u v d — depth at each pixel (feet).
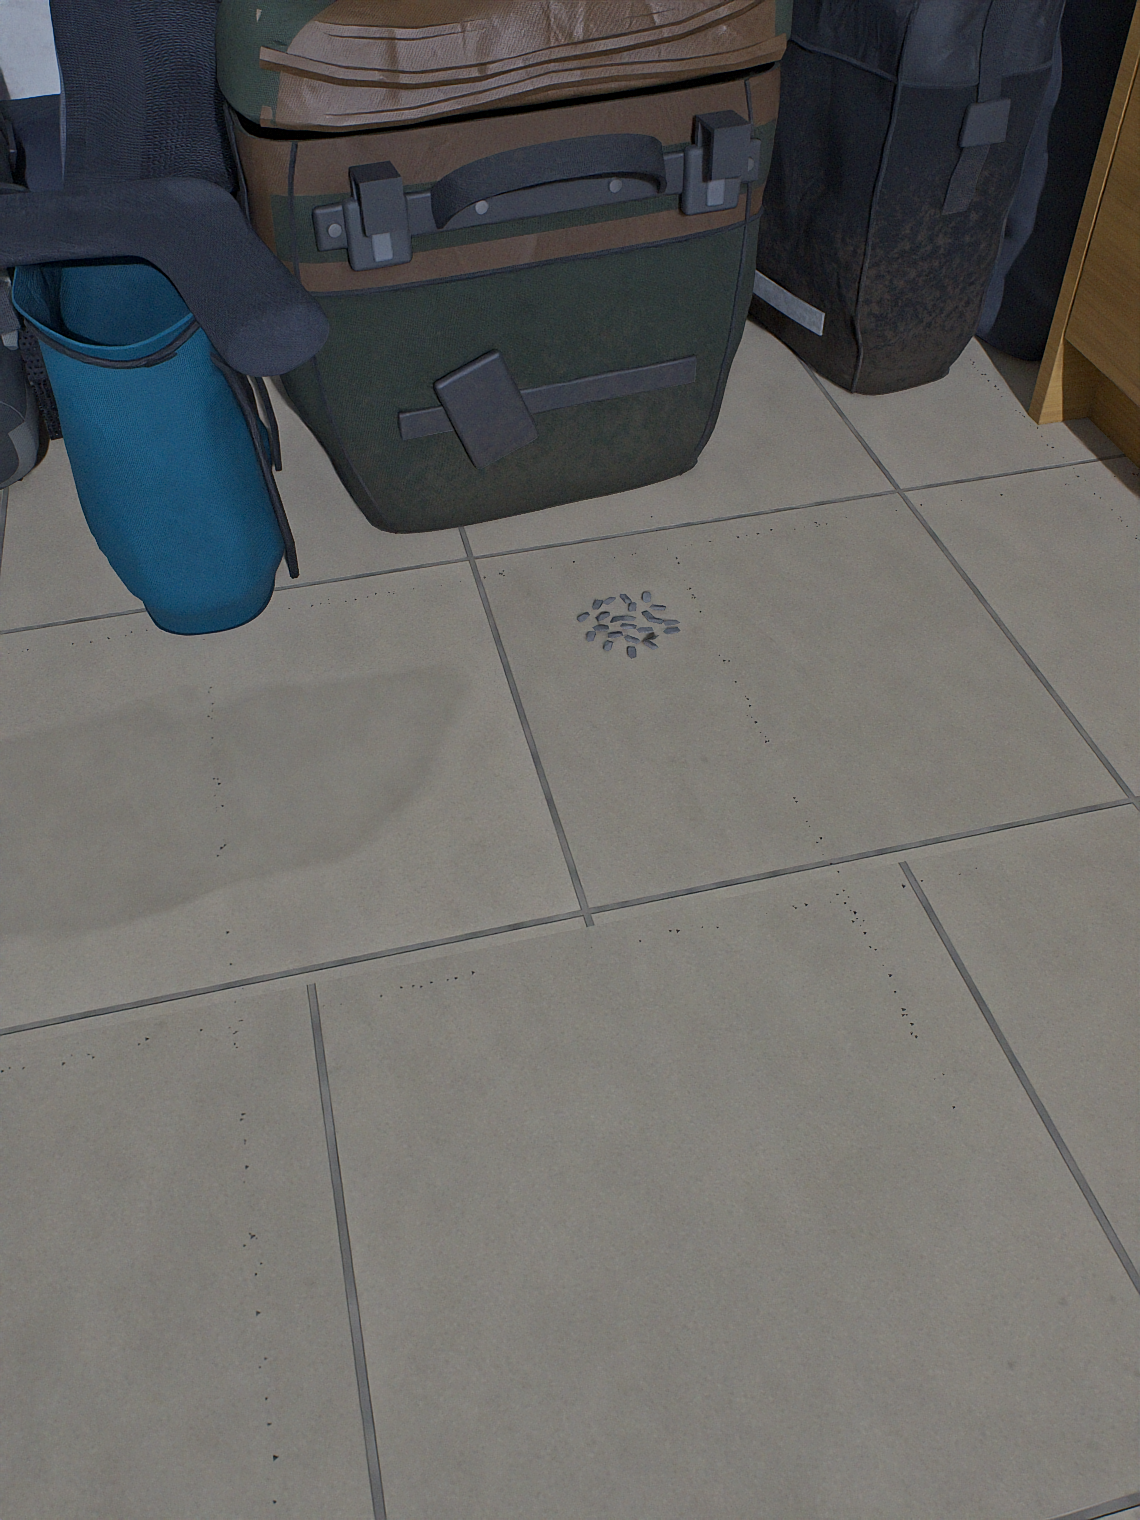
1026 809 2.488
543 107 3.003
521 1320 1.823
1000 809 2.489
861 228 3.124
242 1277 1.871
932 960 2.244
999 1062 2.102
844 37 2.963
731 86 2.633
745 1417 1.730
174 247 2.417
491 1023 2.166
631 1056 2.119
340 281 2.632
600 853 2.424
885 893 2.349
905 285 3.236
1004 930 2.287
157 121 3.149
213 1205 1.948
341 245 2.542
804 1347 1.792
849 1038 2.137
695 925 2.304
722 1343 1.797
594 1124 2.034
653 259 2.819
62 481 3.324
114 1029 2.168
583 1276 1.865
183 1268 1.881
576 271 2.772
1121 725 2.647
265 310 2.300
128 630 2.901
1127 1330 1.802
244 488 2.661
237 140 2.522
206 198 2.463
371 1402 1.749
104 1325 1.825
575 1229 1.915
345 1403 1.748
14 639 2.884
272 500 2.715
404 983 2.225
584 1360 1.784
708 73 2.584
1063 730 2.639
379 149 2.472
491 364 2.791
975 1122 2.028
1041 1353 1.782
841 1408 1.736
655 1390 1.755
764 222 3.461
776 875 2.382
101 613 2.944
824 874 2.382
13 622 2.926
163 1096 2.078
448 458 2.965
